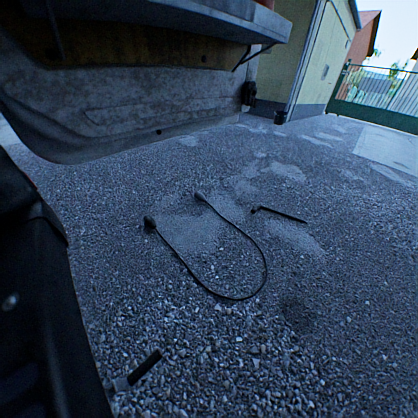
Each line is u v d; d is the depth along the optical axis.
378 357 0.409
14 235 0.232
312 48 2.454
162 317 0.508
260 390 0.368
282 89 3.014
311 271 0.661
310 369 0.403
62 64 0.229
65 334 0.164
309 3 2.040
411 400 0.317
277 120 2.984
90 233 0.768
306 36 2.257
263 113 3.563
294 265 0.680
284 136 2.376
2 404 0.091
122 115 0.337
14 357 0.119
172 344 0.453
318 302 0.556
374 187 1.279
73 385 0.126
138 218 0.865
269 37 0.325
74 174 1.218
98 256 0.672
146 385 0.367
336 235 0.825
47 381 0.112
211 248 0.739
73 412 0.105
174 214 0.911
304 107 3.658
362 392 0.347
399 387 0.344
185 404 0.343
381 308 0.528
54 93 0.239
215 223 0.865
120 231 0.789
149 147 1.725
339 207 1.030
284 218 0.925
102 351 0.419
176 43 0.325
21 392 0.101
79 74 0.248
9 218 0.256
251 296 0.566
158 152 1.621
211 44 0.376
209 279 0.624
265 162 1.542
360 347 0.435
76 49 0.229
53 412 0.097
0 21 0.152
